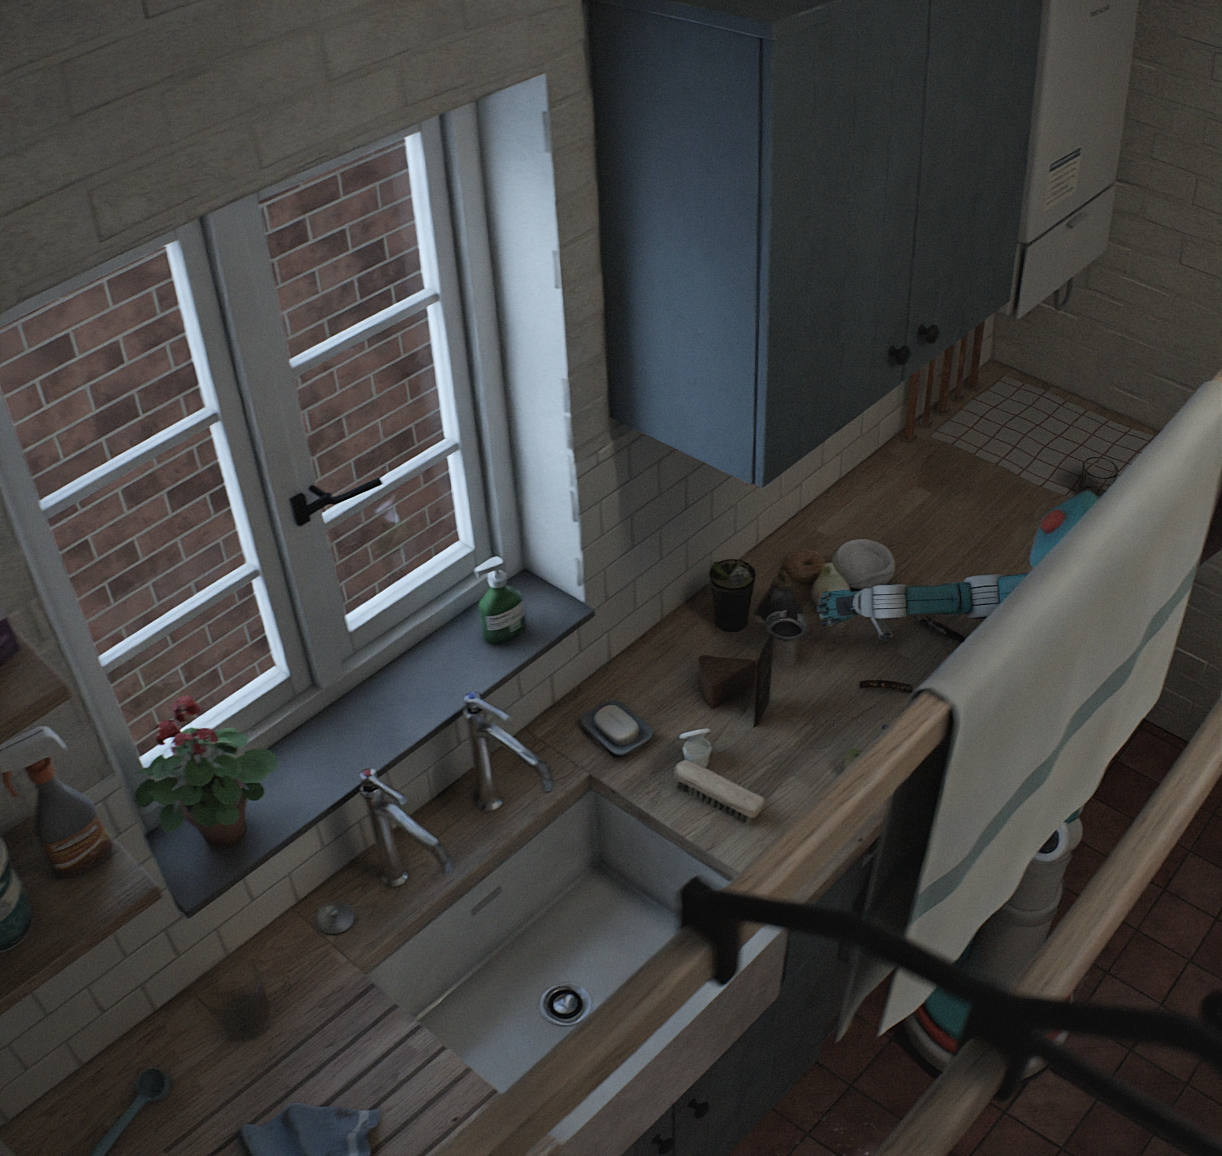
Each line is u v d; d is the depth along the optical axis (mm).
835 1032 2890
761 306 1854
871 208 1940
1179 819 531
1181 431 835
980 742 711
